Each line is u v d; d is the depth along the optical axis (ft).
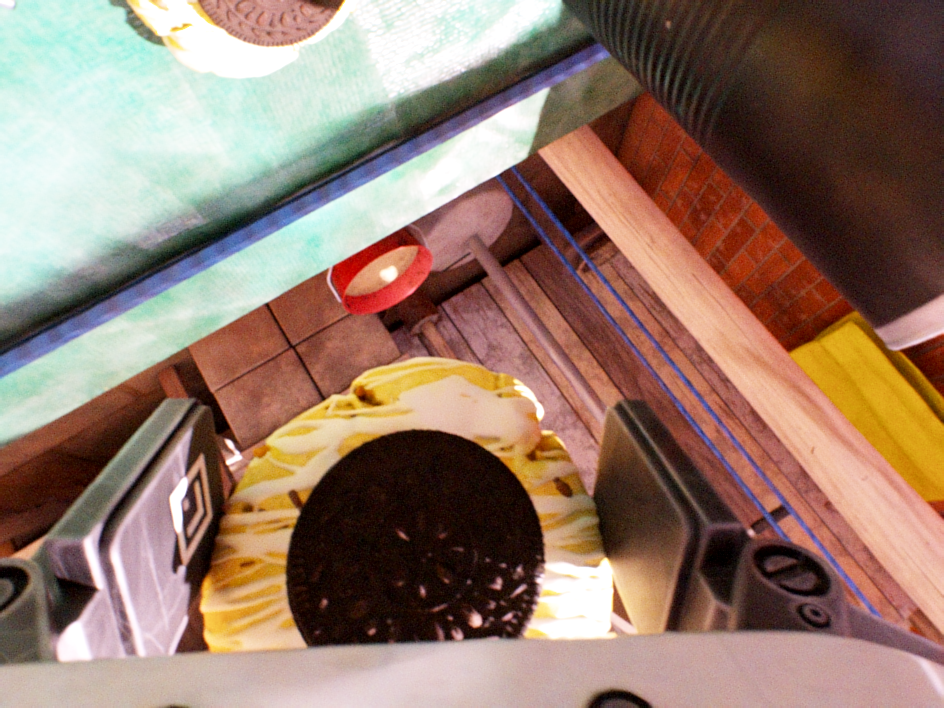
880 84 0.365
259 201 0.850
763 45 0.408
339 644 0.293
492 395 0.388
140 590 0.258
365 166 0.884
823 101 0.392
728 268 6.637
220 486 0.364
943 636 6.465
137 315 0.903
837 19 0.370
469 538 0.325
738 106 0.447
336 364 5.142
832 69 0.381
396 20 0.727
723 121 0.470
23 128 0.578
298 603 0.298
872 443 5.287
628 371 7.394
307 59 0.701
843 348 4.974
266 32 0.538
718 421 1.557
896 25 0.352
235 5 0.501
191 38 0.533
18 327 0.786
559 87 1.048
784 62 0.402
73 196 0.672
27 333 0.804
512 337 7.552
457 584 0.314
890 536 1.418
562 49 0.964
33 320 0.791
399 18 0.727
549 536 0.354
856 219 0.411
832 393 5.422
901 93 0.358
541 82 0.946
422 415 0.367
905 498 1.419
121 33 0.558
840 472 1.465
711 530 0.258
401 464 0.334
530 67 0.956
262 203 0.857
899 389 4.676
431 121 0.924
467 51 0.842
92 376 0.962
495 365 7.422
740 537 0.289
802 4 0.381
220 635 0.328
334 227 1.007
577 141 1.777
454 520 0.327
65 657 0.221
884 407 4.892
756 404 1.580
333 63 0.728
